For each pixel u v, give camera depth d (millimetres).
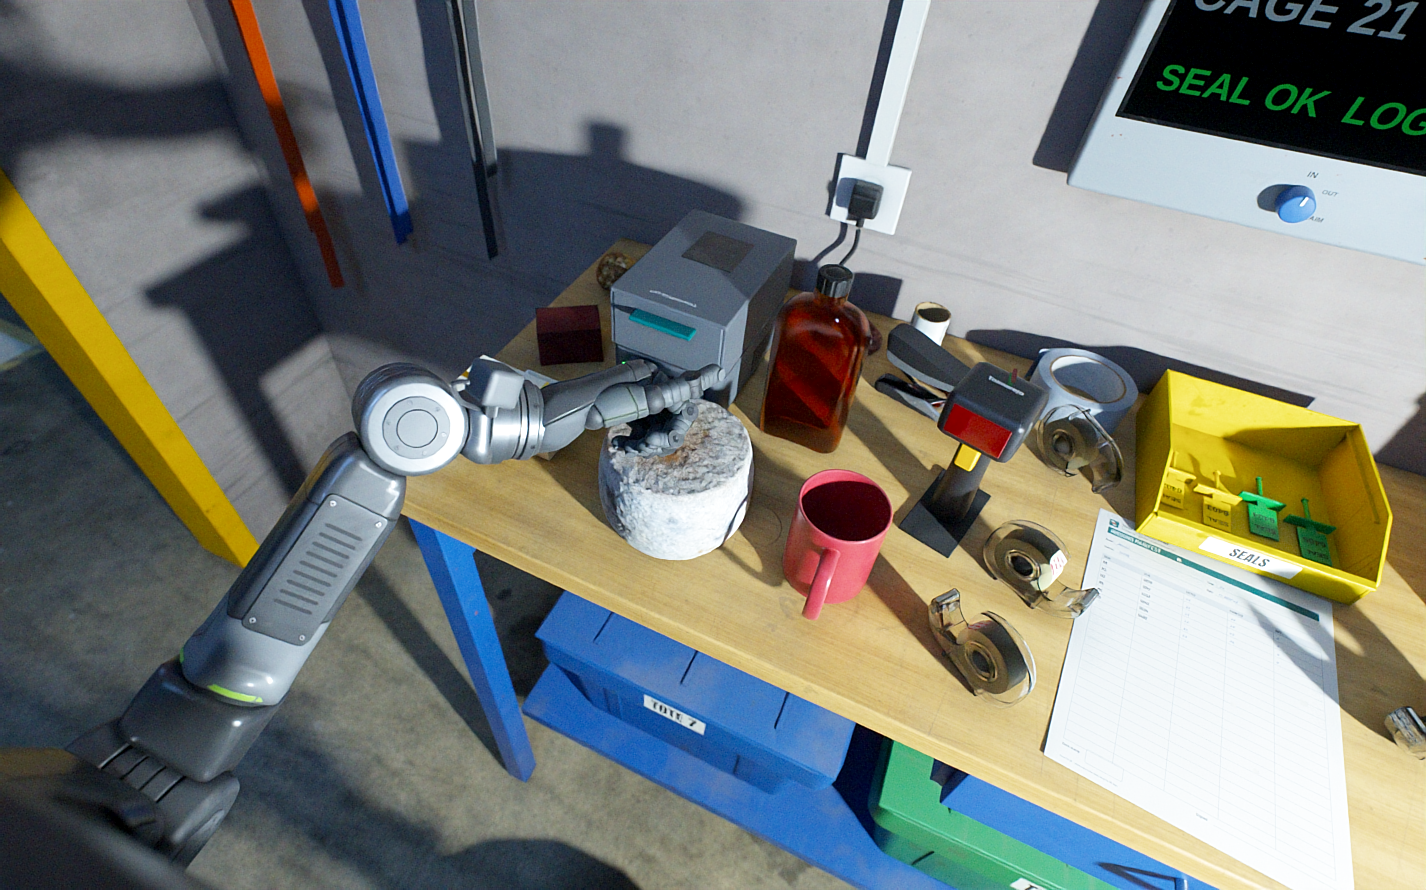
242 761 1372
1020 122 746
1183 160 669
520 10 907
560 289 1204
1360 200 633
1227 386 781
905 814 936
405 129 1121
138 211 1185
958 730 566
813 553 598
